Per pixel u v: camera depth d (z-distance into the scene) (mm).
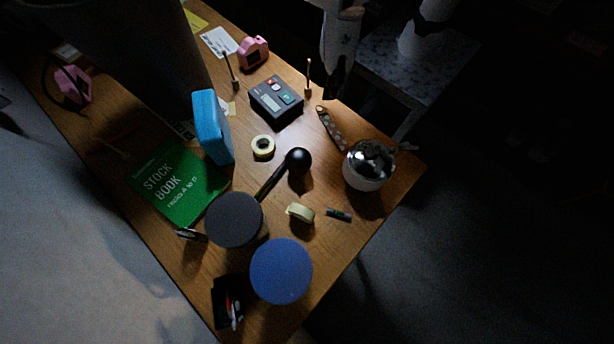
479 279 1255
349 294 1218
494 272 1270
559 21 972
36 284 219
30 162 364
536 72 1623
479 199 1434
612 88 916
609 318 1191
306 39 1975
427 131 1625
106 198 478
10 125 401
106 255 335
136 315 291
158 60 386
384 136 551
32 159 374
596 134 1634
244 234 336
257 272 316
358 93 1751
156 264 430
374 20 1392
